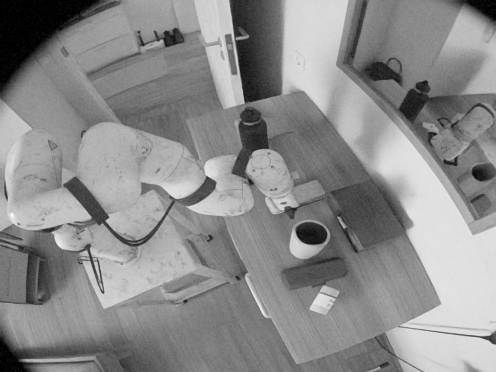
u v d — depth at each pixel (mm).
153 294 1460
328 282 731
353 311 700
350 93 705
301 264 750
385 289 721
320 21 587
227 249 1568
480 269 496
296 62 883
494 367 456
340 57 598
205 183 419
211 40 997
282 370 1305
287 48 898
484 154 370
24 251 1380
